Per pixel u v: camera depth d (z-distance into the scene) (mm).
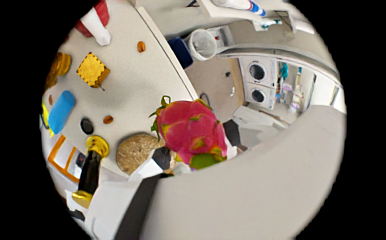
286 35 322
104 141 171
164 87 226
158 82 211
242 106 2191
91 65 76
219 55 1207
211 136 76
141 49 143
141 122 228
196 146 73
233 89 1798
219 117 1940
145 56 163
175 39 583
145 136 219
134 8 67
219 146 71
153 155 76
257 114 1830
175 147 90
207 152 73
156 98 226
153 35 145
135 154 193
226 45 1124
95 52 81
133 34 117
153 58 176
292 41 313
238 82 1838
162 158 75
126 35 108
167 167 77
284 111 1642
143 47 143
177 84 242
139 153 197
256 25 353
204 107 101
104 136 174
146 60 169
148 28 127
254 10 121
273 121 1513
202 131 78
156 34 146
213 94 1569
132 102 194
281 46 502
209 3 102
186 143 80
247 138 58
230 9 131
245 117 1958
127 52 134
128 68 154
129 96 184
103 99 145
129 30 105
